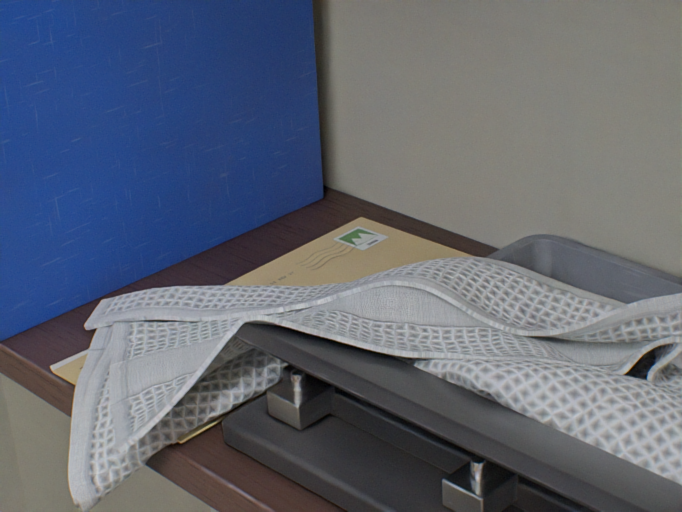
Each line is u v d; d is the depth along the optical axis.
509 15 0.768
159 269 0.831
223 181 0.846
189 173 0.825
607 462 0.540
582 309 0.706
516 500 0.575
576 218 0.785
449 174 0.848
